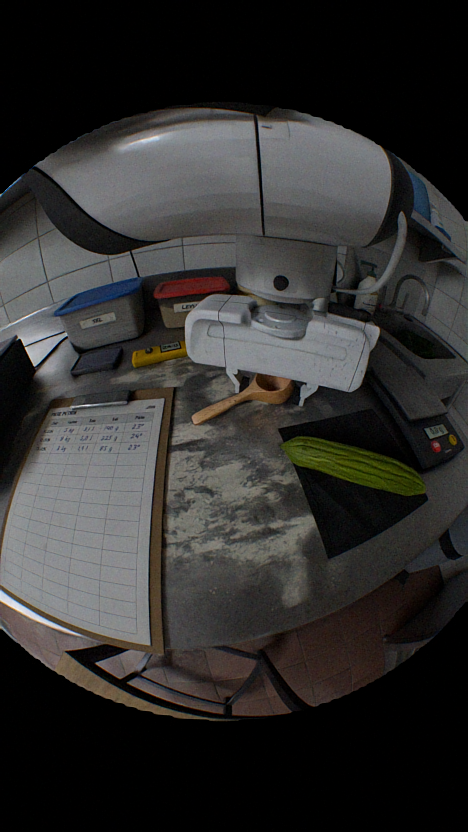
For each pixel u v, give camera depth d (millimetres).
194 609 133
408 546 146
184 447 252
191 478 224
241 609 133
